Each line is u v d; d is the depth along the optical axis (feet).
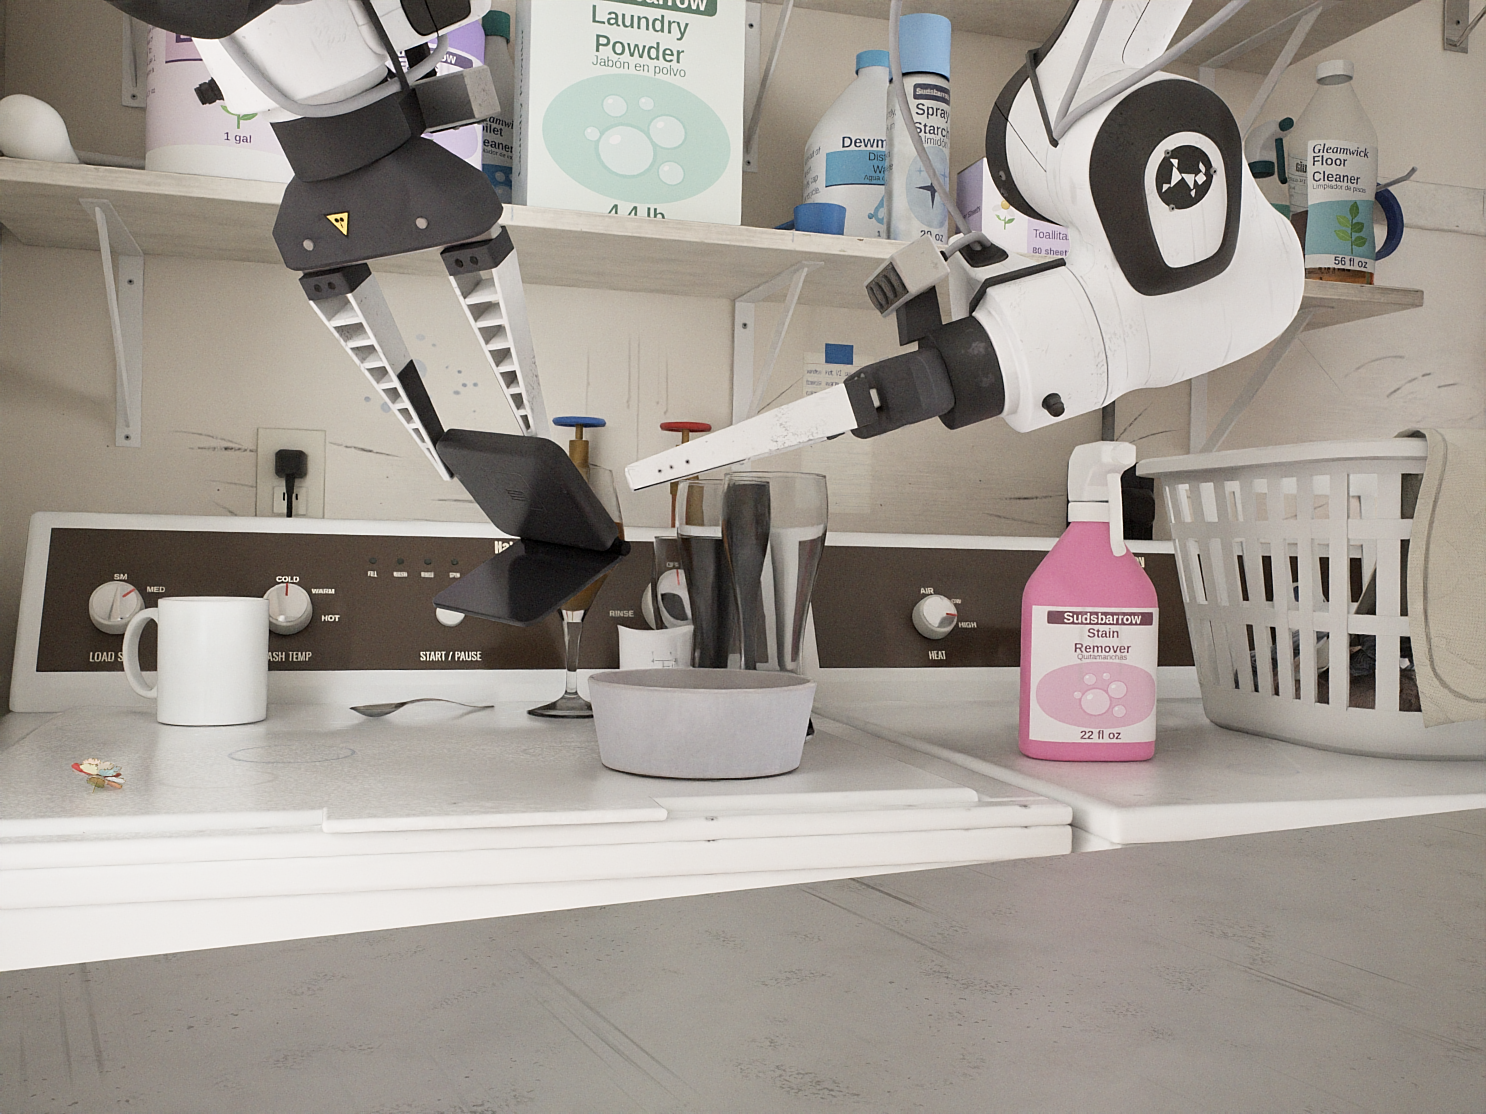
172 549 4.068
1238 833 2.766
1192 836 2.735
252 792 2.560
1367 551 4.472
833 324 5.403
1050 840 2.712
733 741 2.789
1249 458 3.624
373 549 4.241
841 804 2.685
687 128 4.459
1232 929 1.640
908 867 2.640
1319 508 6.084
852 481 5.433
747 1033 1.252
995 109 2.742
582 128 4.347
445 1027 1.251
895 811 2.626
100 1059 1.156
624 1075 1.147
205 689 3.433
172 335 4.700
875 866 2.622
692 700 2.760
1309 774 3.180
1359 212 5.139
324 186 2.182
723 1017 1.294
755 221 5.304
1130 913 1.703
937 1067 1.180
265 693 3.573
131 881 2.224
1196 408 5.877
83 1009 1.277
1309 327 5.623
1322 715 3.551
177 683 3.434
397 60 2.055
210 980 1.369
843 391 2.359
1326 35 5.503
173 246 4.533
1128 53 2.672
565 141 4.330
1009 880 1.862
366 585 4.187
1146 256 2.404
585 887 2.455
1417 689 3.578
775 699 2.816
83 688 3.841
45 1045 1.185
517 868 2.406
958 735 3.726
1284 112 6.003
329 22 1.985
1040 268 2.546
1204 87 2.367
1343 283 5.003
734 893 1.759
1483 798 2.950
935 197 4.623
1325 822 2.824
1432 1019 1.332
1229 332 2.534
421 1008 1.300
